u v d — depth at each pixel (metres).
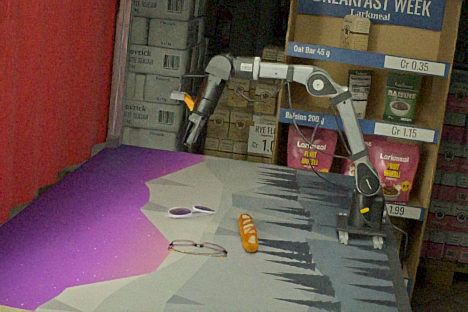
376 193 2.016
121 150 2.660
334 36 3.090
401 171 2.852
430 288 3.873
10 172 1.846
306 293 1.630
